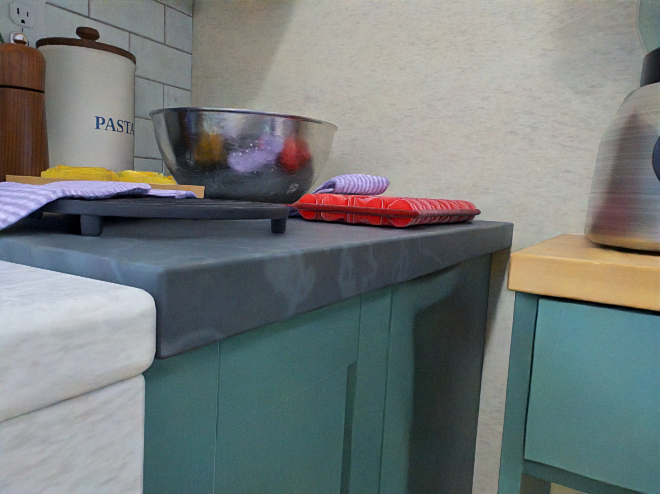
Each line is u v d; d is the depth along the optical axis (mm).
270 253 239
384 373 438
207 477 254
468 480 758
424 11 777
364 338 396
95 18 832
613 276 368
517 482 433
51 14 772
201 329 202
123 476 173
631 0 646
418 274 410
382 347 429
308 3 876
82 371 148
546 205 710
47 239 243
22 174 559
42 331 138
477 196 755
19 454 142
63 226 311
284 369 304
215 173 641
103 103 704
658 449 367
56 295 152
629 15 648
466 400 700
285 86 911
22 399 135
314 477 366
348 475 400
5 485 139
